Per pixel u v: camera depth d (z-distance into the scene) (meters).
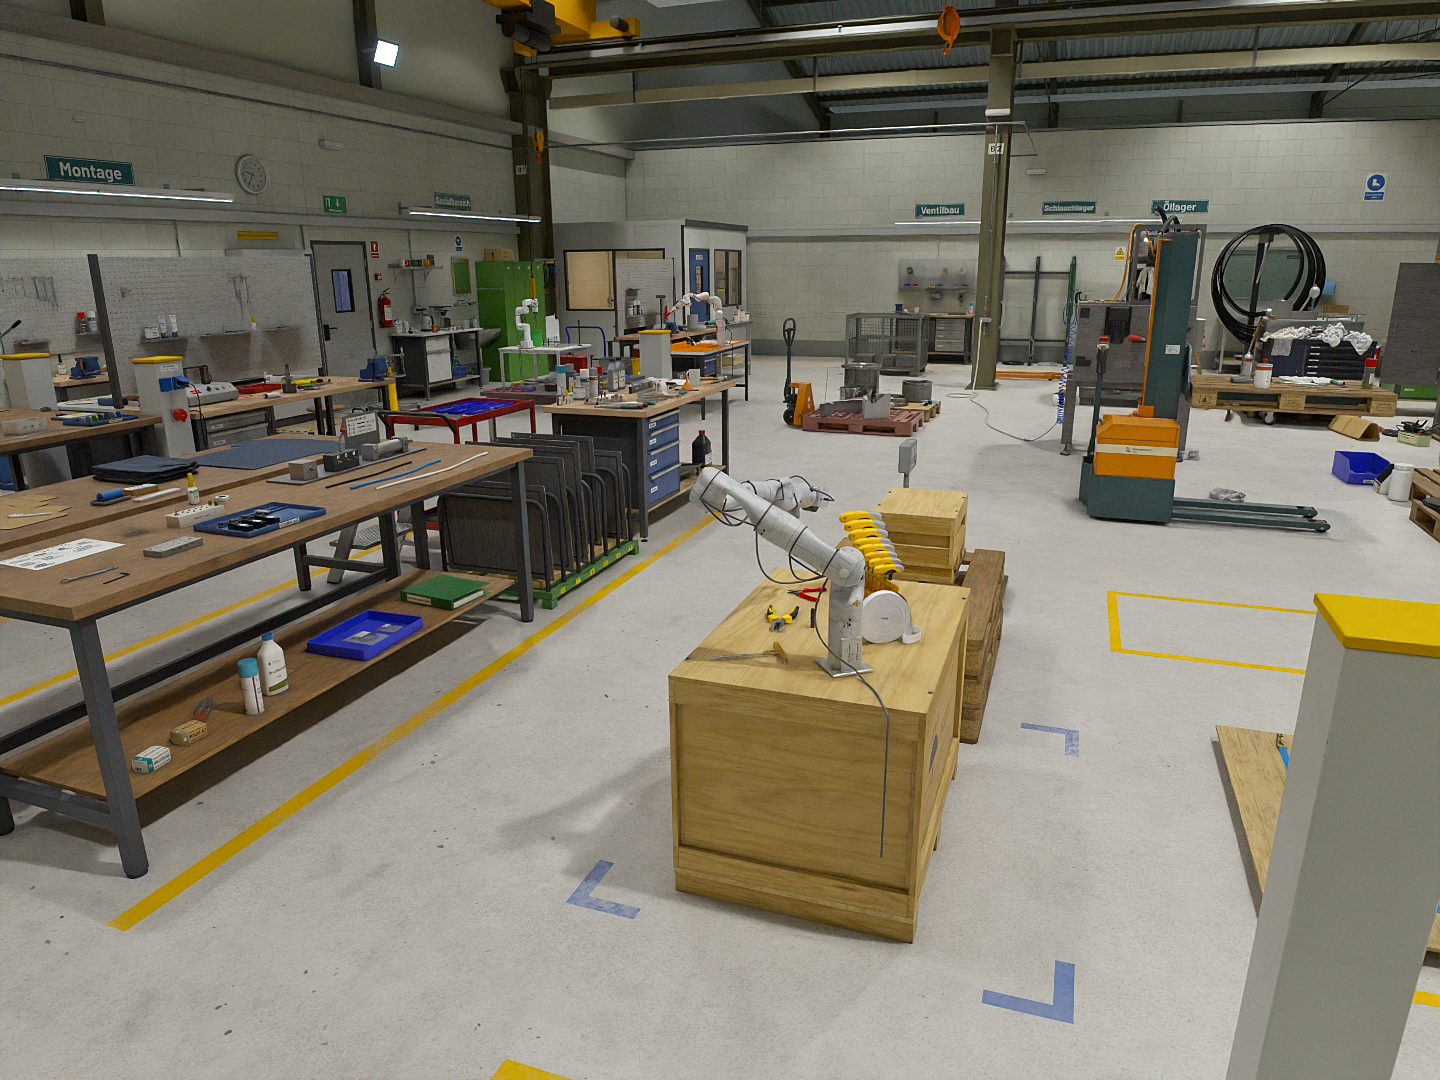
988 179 12.941
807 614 3.006
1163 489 6.495
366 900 2.731
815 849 2.578
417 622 4.147
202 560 2.928
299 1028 2.261
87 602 2.564
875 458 8.913
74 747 3.141
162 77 9.339
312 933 2.592
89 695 2.651
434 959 2.496
